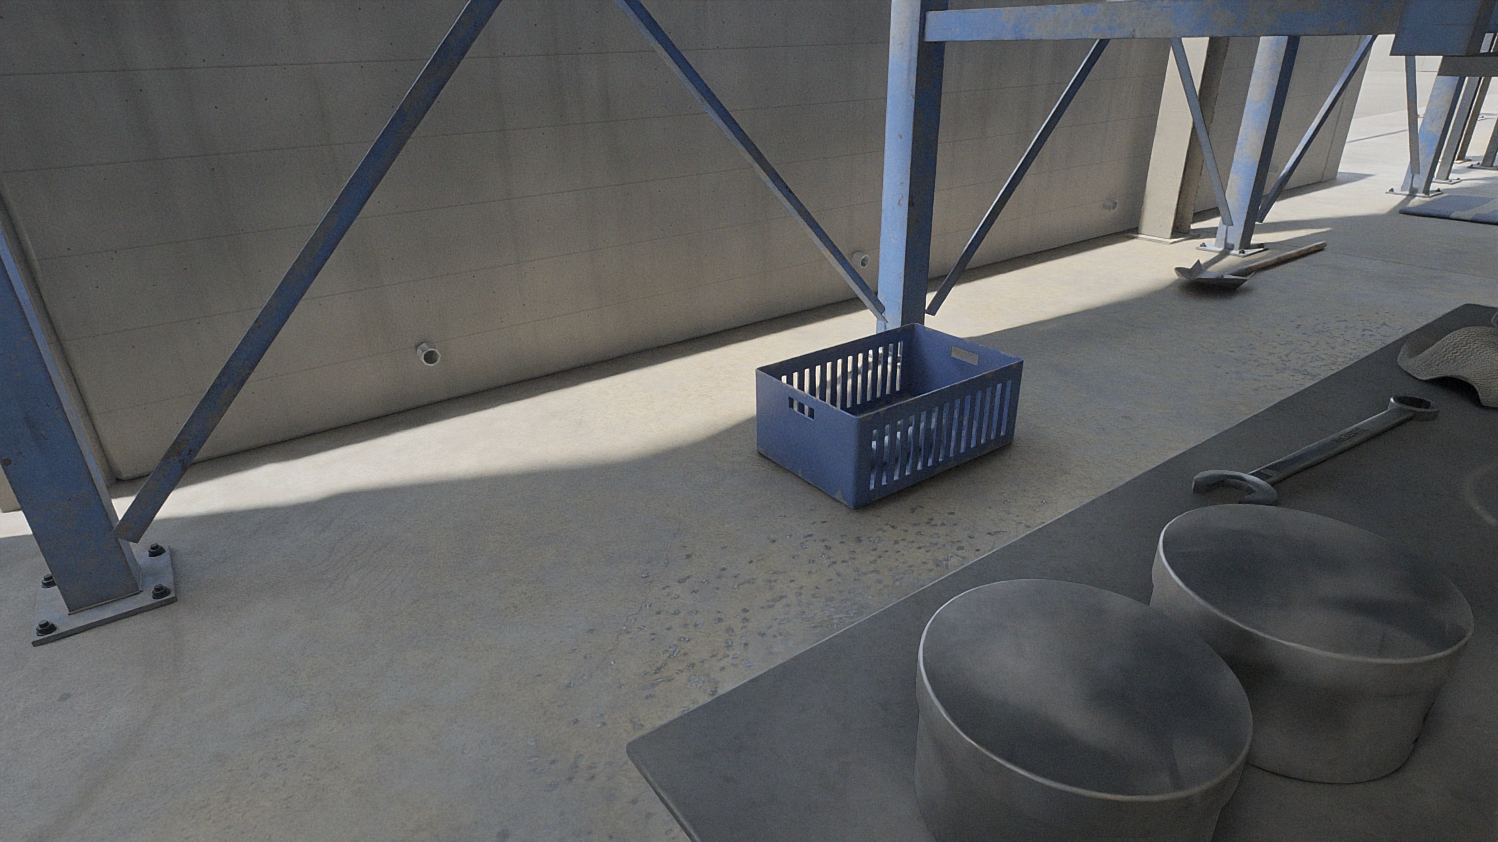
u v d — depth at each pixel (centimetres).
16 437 151.6
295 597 171.8
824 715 34.4
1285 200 526.1
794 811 30.2
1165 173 424.7
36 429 152.9
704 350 301.1
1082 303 340.9
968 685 27.2
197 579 178.5
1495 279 357.1
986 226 287.8
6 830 121.8
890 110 259.9
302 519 200.2
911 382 253.2
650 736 33.6
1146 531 46.3
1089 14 202.0
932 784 28.3
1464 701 34.2
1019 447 225.1
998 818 25.6
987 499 200.6
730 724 34.1
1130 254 411.9
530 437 238.5
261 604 169.9
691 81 209.7
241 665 153.2
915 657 37.4
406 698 144.4
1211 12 180.0
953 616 30.4
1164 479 51.5
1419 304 328.6
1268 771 31.3
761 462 220.9
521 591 171.7
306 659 154.3
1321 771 30.3
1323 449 53.3
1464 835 28.6
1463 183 564.2
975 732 25.4
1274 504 48.0
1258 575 32.2
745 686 36.0
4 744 137.1
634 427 242.9
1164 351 288.5
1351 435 54.9
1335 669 28.3
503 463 224.2
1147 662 28.0
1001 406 217.3
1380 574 32.1
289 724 139.5
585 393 267.2
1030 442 227.7
